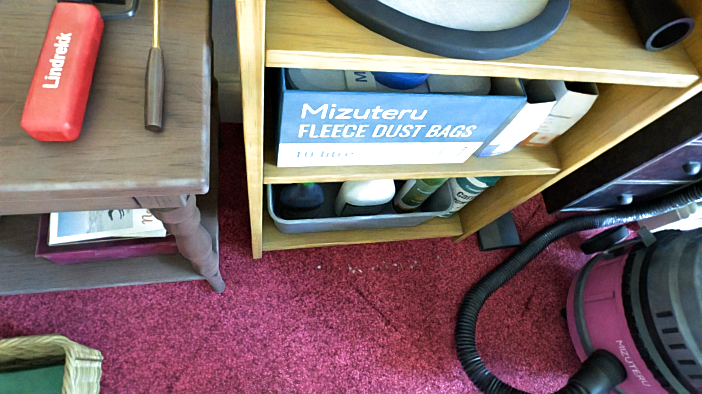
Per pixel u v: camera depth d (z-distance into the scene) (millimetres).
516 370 827
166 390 674
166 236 557
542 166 573
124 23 259
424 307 840
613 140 497
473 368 763
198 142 236
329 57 291
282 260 814
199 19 274
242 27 248
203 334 724
